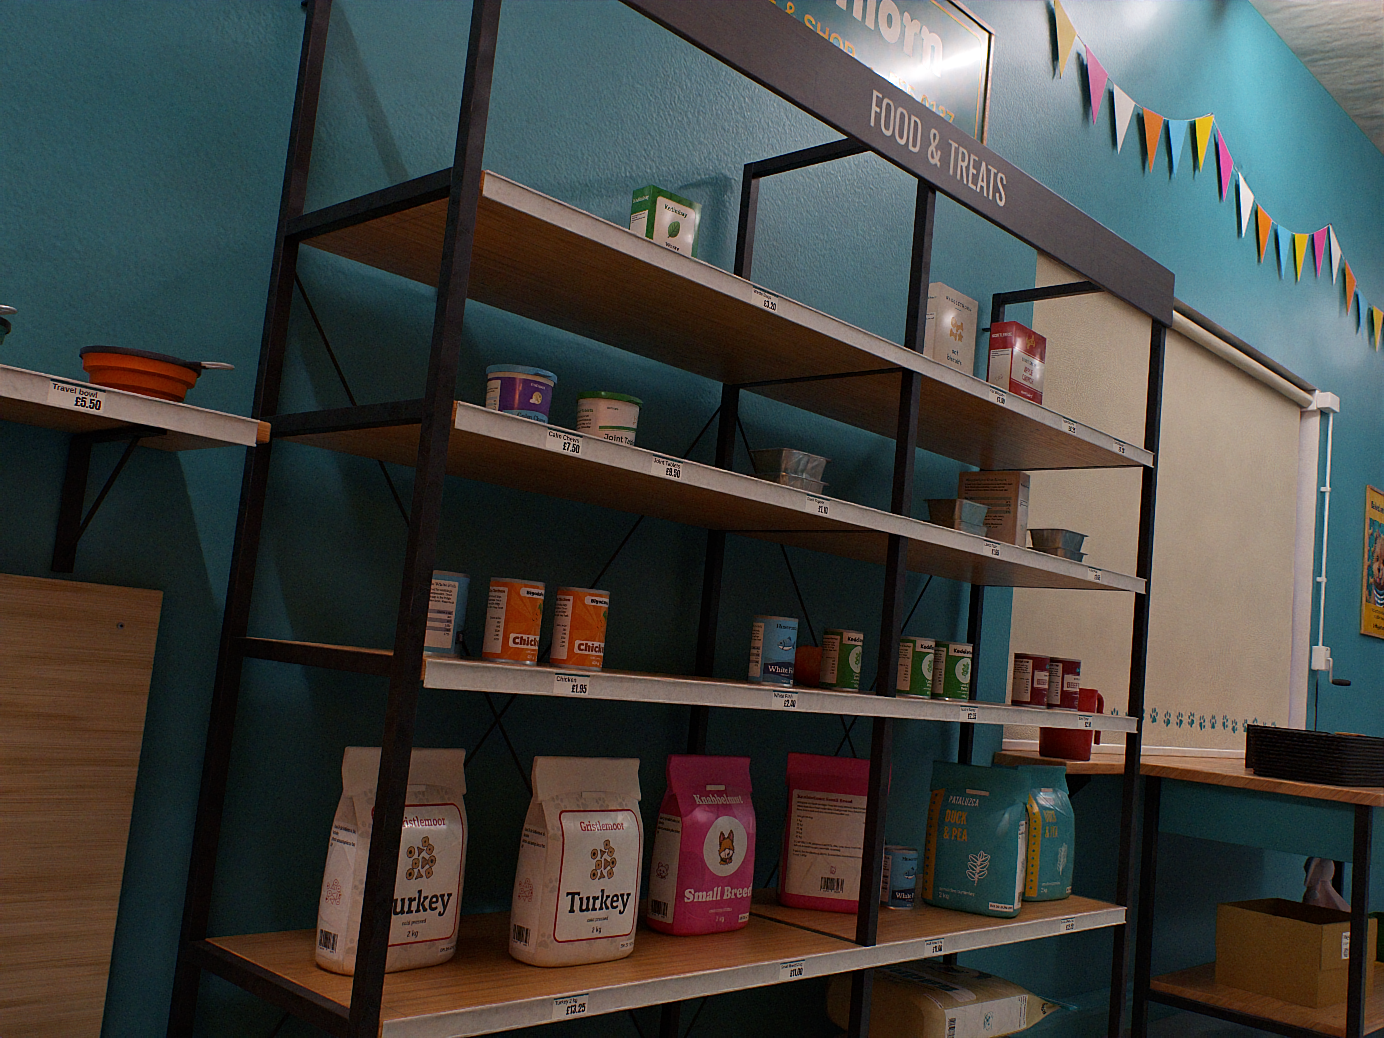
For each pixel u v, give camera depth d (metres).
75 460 1.635
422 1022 1.469
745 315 1.973
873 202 2.892
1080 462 2.921
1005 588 3.298
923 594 3.029
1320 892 3.683
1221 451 4.456
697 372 2.393
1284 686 4.864
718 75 2.522
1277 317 4.683
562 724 2.229
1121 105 3.753
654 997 1.736
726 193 2.538
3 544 1.583
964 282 3.163
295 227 1.780
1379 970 3.743
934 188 2.225
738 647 2.558
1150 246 3.920
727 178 2.540
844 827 2.363
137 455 1.702
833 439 2.783
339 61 1.921
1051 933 2.520
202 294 1.767
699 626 2.438
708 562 2.446
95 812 1.625
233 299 1.799
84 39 1.655
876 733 2.131
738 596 2.559
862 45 2.850
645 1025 2.370
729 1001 2.535
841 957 2.034
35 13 1.612
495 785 2.124
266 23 1.836
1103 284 2.659
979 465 3.089
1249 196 4.448
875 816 2.109
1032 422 2.543
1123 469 3.909
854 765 2.409
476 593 2.098
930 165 2.199
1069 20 3.527
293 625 1.863
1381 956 3.885
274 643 1.655
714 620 2.435
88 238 1.658
